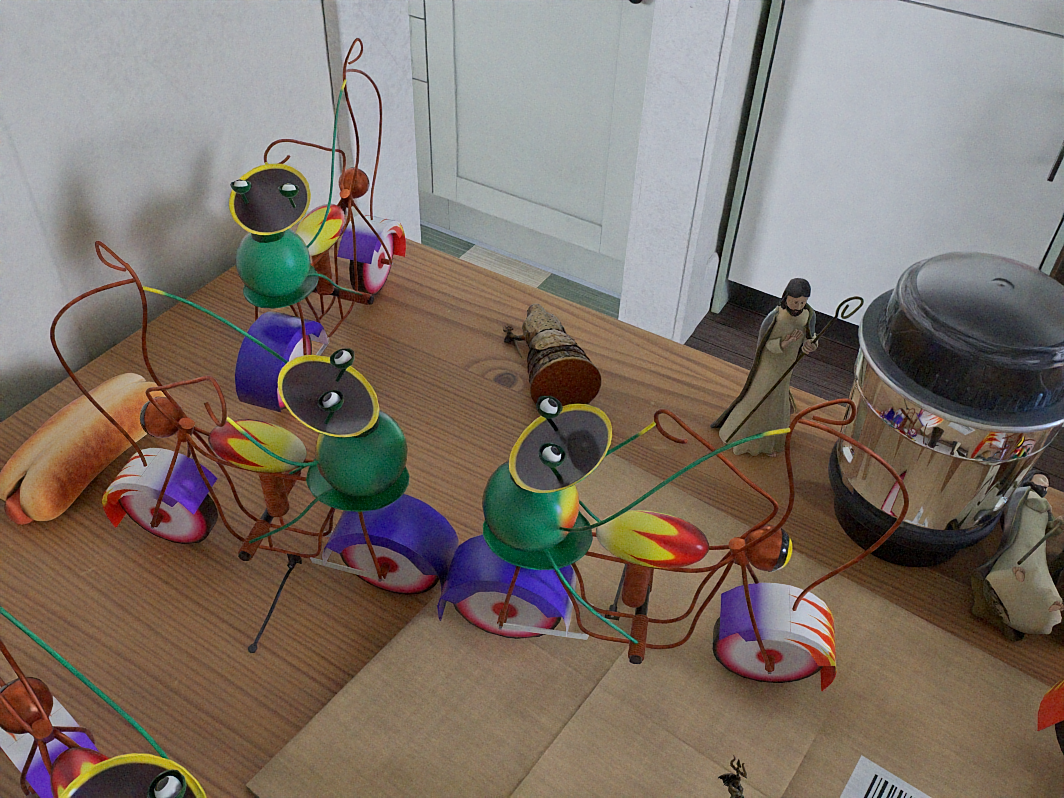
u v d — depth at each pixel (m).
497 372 0.686
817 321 2.181
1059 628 0.537
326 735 0.472
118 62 0.630
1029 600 0.505
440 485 0.604
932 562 0.564
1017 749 0.477
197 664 0.504
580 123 1.982
